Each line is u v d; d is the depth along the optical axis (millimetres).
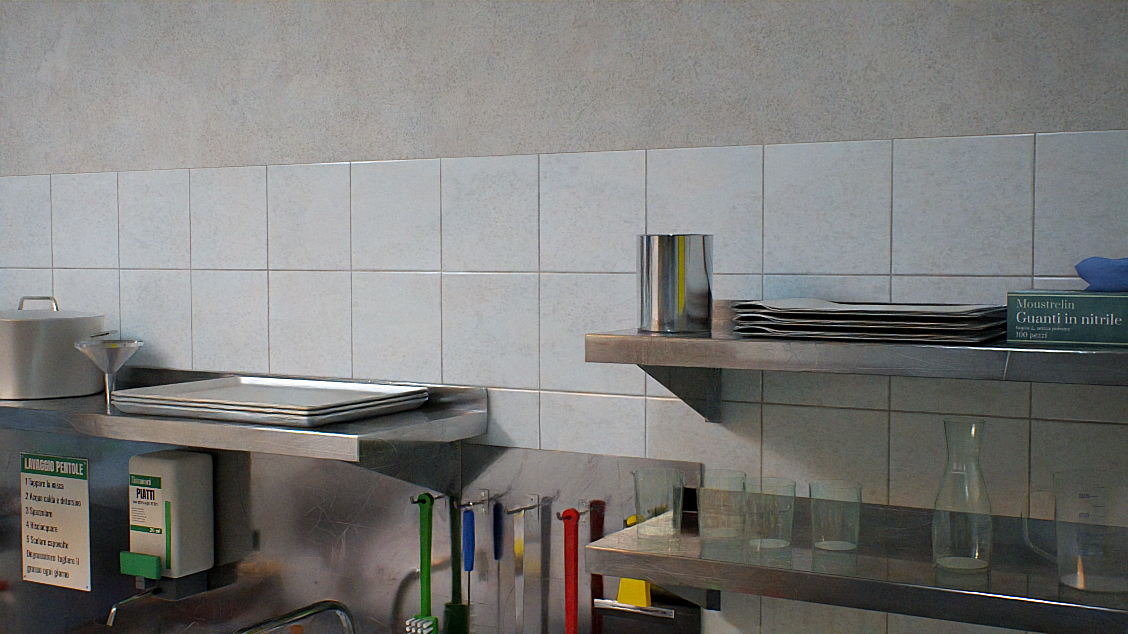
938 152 1946
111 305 2792
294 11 2518
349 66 2461
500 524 2338
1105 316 1638
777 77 2061
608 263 2218
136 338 2760
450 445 2364
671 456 2178
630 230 2195
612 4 2193
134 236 2750
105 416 2292
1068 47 1853
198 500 2621
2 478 2975
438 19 2361
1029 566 1783
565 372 2268
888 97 1978
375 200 2446
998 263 1912
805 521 2065
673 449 2176
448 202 2368
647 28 2164
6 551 2980
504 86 2301
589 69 2219
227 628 2665
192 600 2708
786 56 2052
